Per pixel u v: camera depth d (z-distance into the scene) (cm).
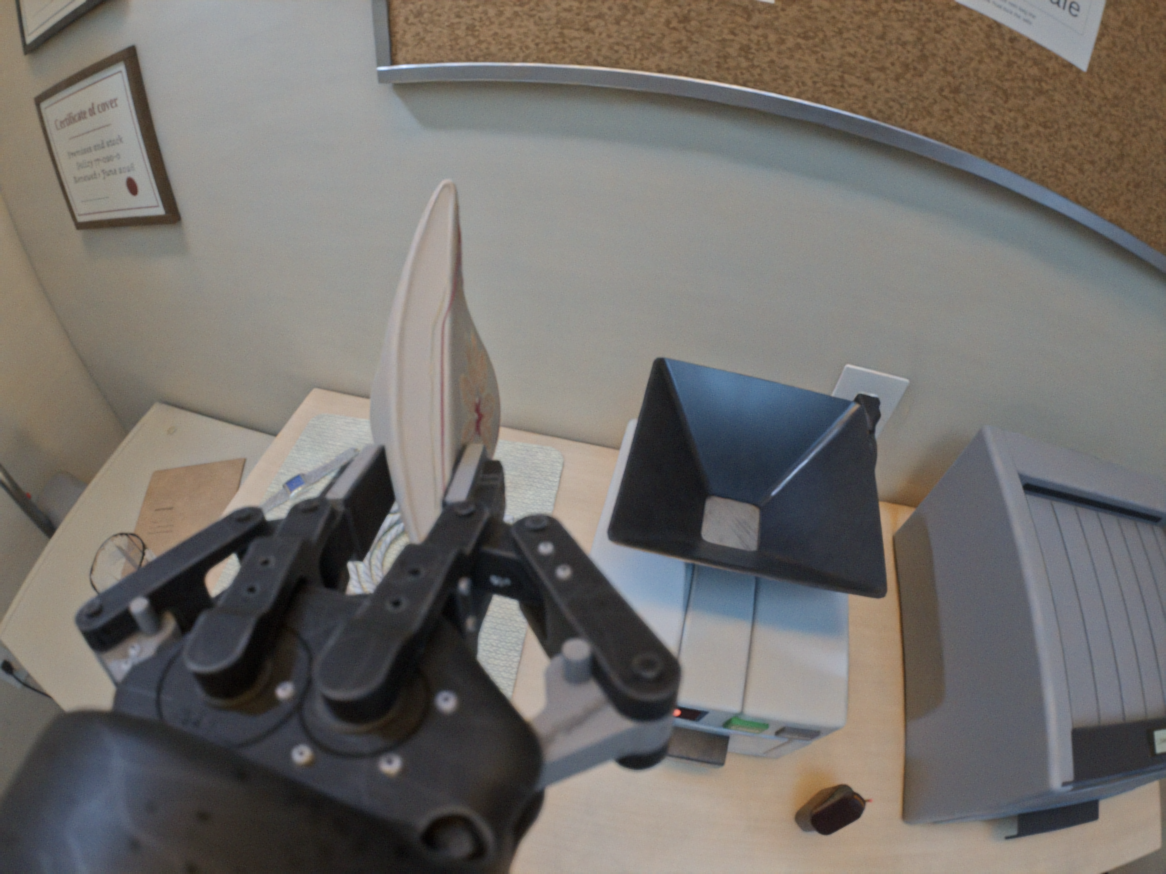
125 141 45.0
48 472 84.0
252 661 7.1
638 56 33.8
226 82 40.2
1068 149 27.3
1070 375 42.6
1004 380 46.2
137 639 8.1
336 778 5.8
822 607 37.4
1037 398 46.1
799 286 46.2
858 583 31.1
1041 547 36.2
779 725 32.5
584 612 9.3
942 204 36.3
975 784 28.3
